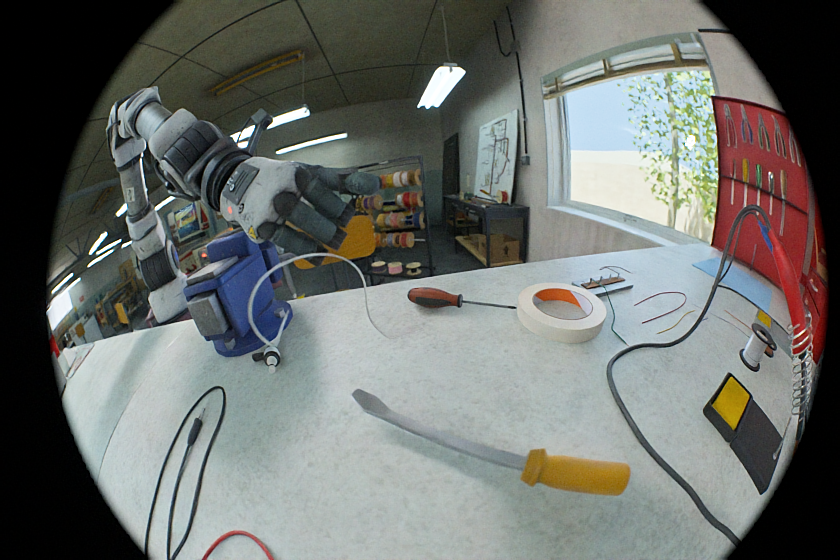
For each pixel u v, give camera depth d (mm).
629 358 194
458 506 108
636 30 362
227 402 174
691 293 278
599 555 55
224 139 138
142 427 96
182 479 77
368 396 174
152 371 186
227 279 215
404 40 1804
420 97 4094
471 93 2596
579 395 171
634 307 272
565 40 857
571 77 1038
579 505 91
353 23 1265
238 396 184
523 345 240
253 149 178
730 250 424
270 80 1845
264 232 134
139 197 197
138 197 193
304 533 83
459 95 3020
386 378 215
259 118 172
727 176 336
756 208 55
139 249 250
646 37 345
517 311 293
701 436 88
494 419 166
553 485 100
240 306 237
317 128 3960
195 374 203
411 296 323
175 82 642
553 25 849
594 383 179
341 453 144
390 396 195
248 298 258
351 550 79
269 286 321
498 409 174
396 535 91
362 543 84
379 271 2355
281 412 174
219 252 253
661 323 230
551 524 86
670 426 113
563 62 1001
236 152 149
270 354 219
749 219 294
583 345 226
